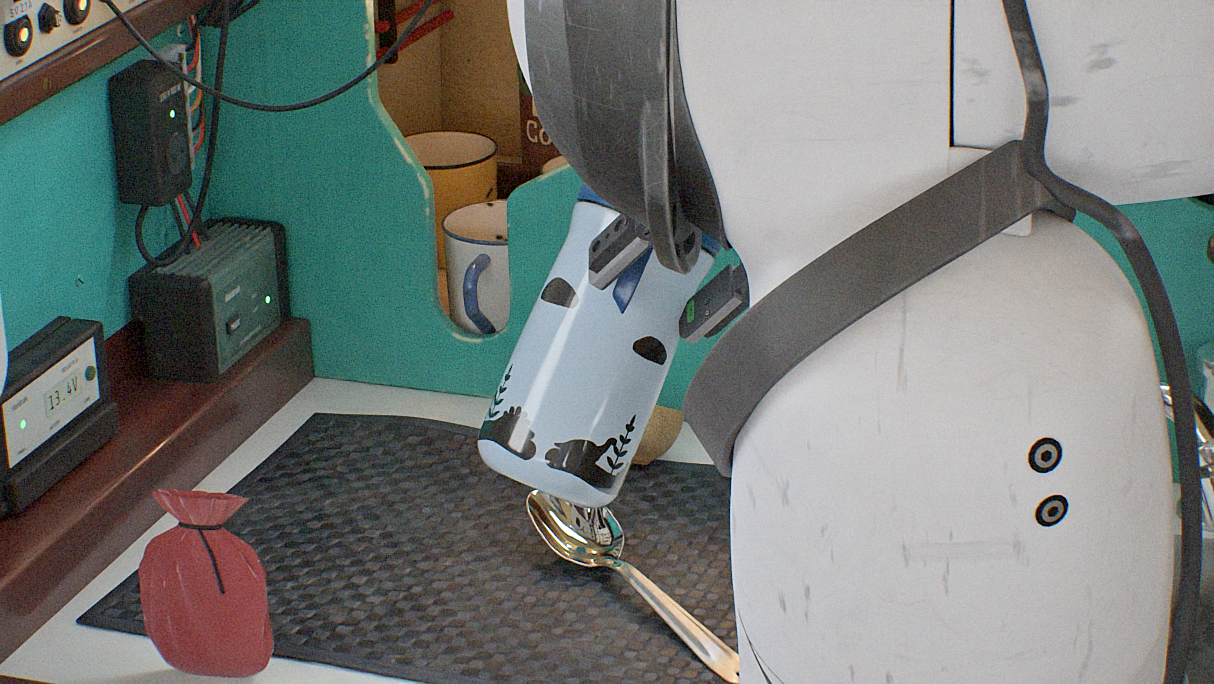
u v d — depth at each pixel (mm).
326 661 1450
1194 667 1528
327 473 1667
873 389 586
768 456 613
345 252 1770
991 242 600
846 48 601
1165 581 642
